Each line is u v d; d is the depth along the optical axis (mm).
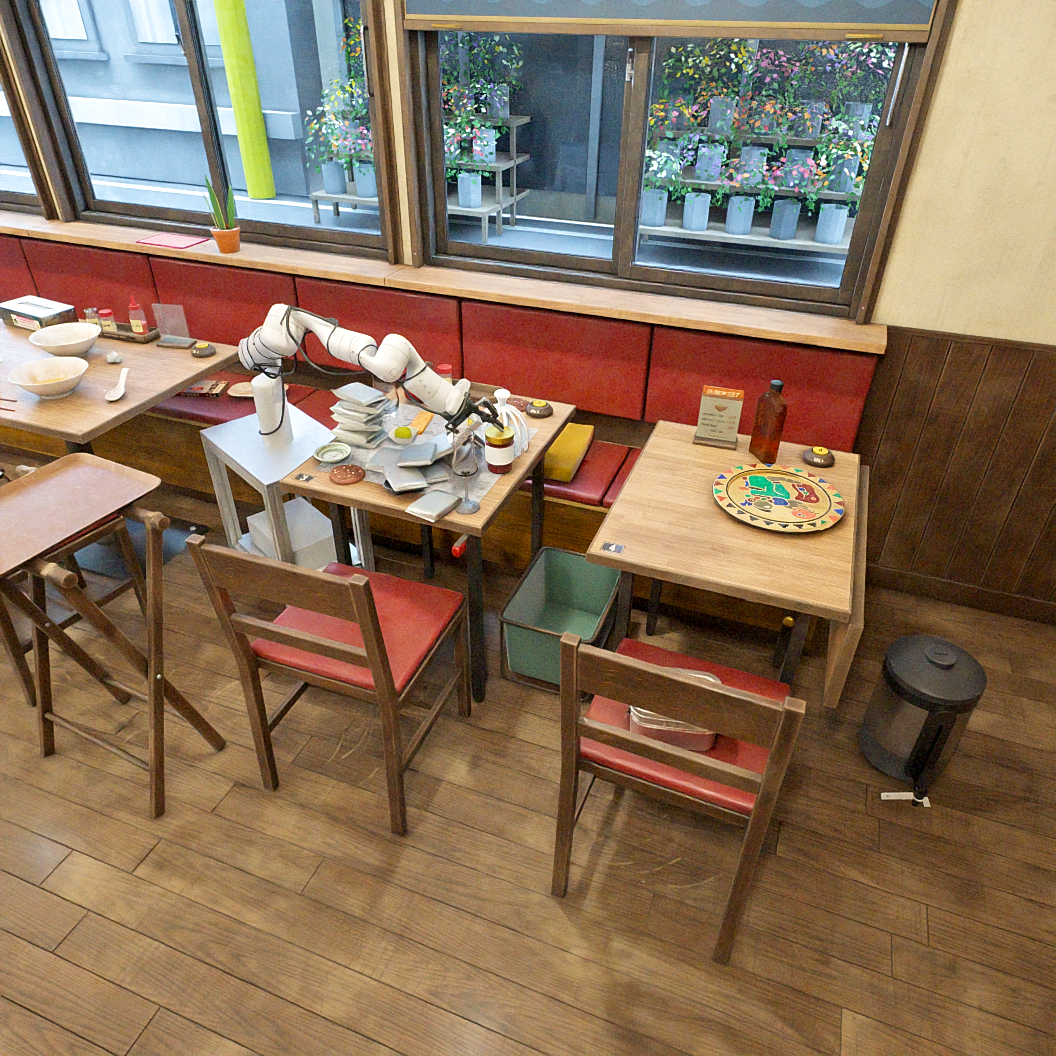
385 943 1676
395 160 2536
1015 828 1932
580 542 2517
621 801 1980
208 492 3055
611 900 1762
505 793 1996
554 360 2651
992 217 2039
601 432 2752
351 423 2018
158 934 1687
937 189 2050
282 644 1801
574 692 1378
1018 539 2459
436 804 1966
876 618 2585
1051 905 1768
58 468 1808
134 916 1720
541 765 2070
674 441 2117
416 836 1890
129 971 1623
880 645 2476
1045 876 1826
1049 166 1942
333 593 1474
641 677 1282
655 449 2078
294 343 1830
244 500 3003
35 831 1891
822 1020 1561
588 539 2499
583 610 2527
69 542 2170
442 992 1595
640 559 1665
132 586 2398
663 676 1259
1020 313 2131
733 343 2399
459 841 1880
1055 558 2449
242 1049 1506
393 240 2668
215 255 2793
